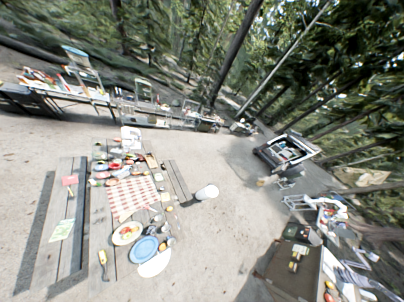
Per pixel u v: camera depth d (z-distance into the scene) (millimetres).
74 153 1781
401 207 5045
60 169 1262
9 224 1077
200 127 4001
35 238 1084
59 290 959
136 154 1553
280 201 3404
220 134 5083
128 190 1183
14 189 1245
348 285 1361
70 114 2271
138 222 994
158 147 2721
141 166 1456
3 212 1109
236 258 1747
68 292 970
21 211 1161
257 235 2206
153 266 962
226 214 2232
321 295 1139
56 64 3125
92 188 1060
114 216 986
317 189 5624
